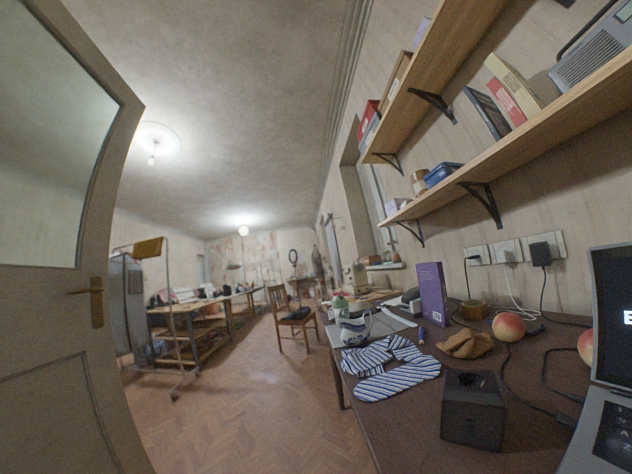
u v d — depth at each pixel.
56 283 0.226
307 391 1.069
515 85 0.177
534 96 0.165
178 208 3.347
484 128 0.391
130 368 1.001
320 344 1.959
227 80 1.133
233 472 0.412
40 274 0.185
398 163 0.990
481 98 0.290
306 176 3.316
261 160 2.541
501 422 0.086
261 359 1.677
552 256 0.254
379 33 0.685
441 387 0.217
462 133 0.487
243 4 0.574
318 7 0.670
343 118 1.764
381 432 0.167
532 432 0.072
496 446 0.080
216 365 1.512
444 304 0.449
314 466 0.460
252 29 0.759
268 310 4.533
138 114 0.538
